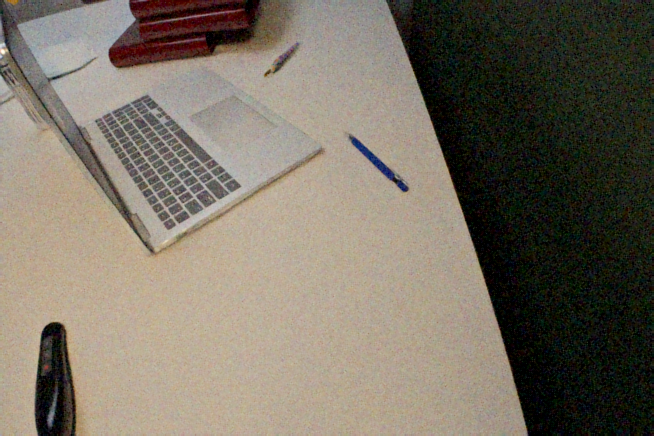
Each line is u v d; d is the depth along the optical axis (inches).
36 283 15.53
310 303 13.78
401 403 11.23
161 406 11.77
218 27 26.29
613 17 11.50
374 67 24.69
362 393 11.55
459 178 32.47
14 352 13.37
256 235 16.15
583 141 14.35
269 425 11.16
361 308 13.45
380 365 12.07
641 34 10.24
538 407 18.66
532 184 19.16
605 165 13.03
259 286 14.46
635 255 11.58
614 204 12.64
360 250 15.12
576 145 14.88
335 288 14.09
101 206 18.36
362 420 11.02
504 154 22.61
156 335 13.48
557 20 15.22
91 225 17.55
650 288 10.83
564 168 15.96
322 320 13.29
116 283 15.17
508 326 22.93
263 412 11.43
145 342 13.33
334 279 14.35
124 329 13.74
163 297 14.53
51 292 15.15
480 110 26.28
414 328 12.77
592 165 13.86
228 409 11.57
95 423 11.48
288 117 21.77
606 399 12.94
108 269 15.69
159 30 26.27
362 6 32.27
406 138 19.49
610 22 11.72
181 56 28.14
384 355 12.27
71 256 16.37
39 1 46.08
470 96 28.22
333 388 11.73
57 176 20.46
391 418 10.98
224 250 15.78
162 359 12.85
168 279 15.07
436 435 10.52
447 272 14.08
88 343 13.45
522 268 20.79
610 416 12.58
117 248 16.42
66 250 16.64
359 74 24.26
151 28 26.17
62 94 27.45
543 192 18.03
